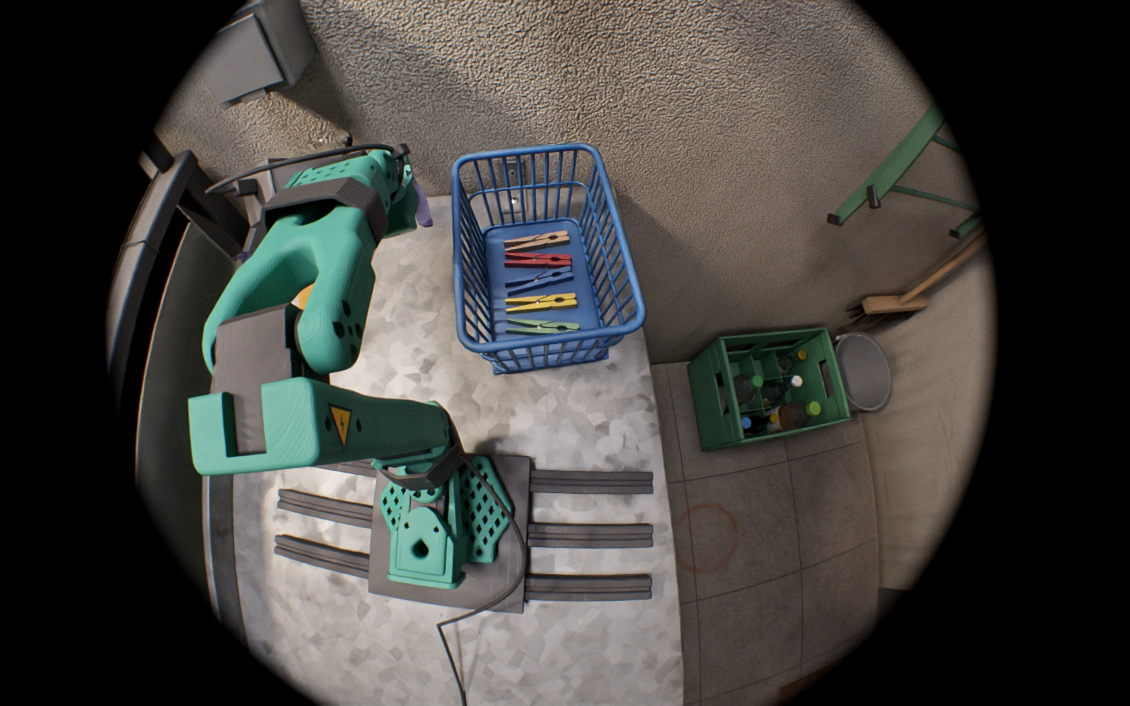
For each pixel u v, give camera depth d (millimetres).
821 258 684
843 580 988
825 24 247
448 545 231
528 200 461
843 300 903
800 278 764
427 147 395
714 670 895
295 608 275
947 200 409
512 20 270
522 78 327
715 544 1071
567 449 350
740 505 1119
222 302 112
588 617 290
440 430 199
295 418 89
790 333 1051
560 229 440
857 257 684
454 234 309
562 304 392
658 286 758
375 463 223
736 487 1142
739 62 308
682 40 291
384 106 335
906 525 904
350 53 272
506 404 365
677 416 1234
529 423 359
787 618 952
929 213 522
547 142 407
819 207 529
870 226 575
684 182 480
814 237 612
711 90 344
